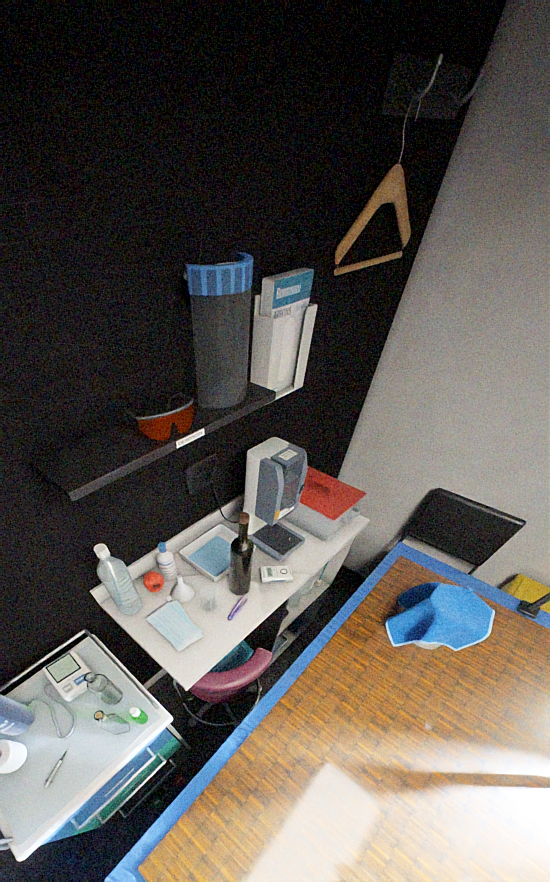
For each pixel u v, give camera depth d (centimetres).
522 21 67.7
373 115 62.3
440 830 65.9
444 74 66.5
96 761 70.8
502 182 81.4
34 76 33.6
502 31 69.8
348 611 97.4
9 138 34.8
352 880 61.5
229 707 144.2
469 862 62.9
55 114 36.0
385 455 145.8
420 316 108.0
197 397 70.3
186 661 82.3
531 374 99.0
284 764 73.2
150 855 63.9
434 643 80.9
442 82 67.3
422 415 125.9
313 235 69.2
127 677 77.5
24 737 73.8
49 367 50.1
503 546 136.0
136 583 97.2
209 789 70.4
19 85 33.3
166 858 63.6
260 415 93.7
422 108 67.8
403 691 82.8
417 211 87.9
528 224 82.7
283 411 100.5
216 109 45.4
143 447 58.7
